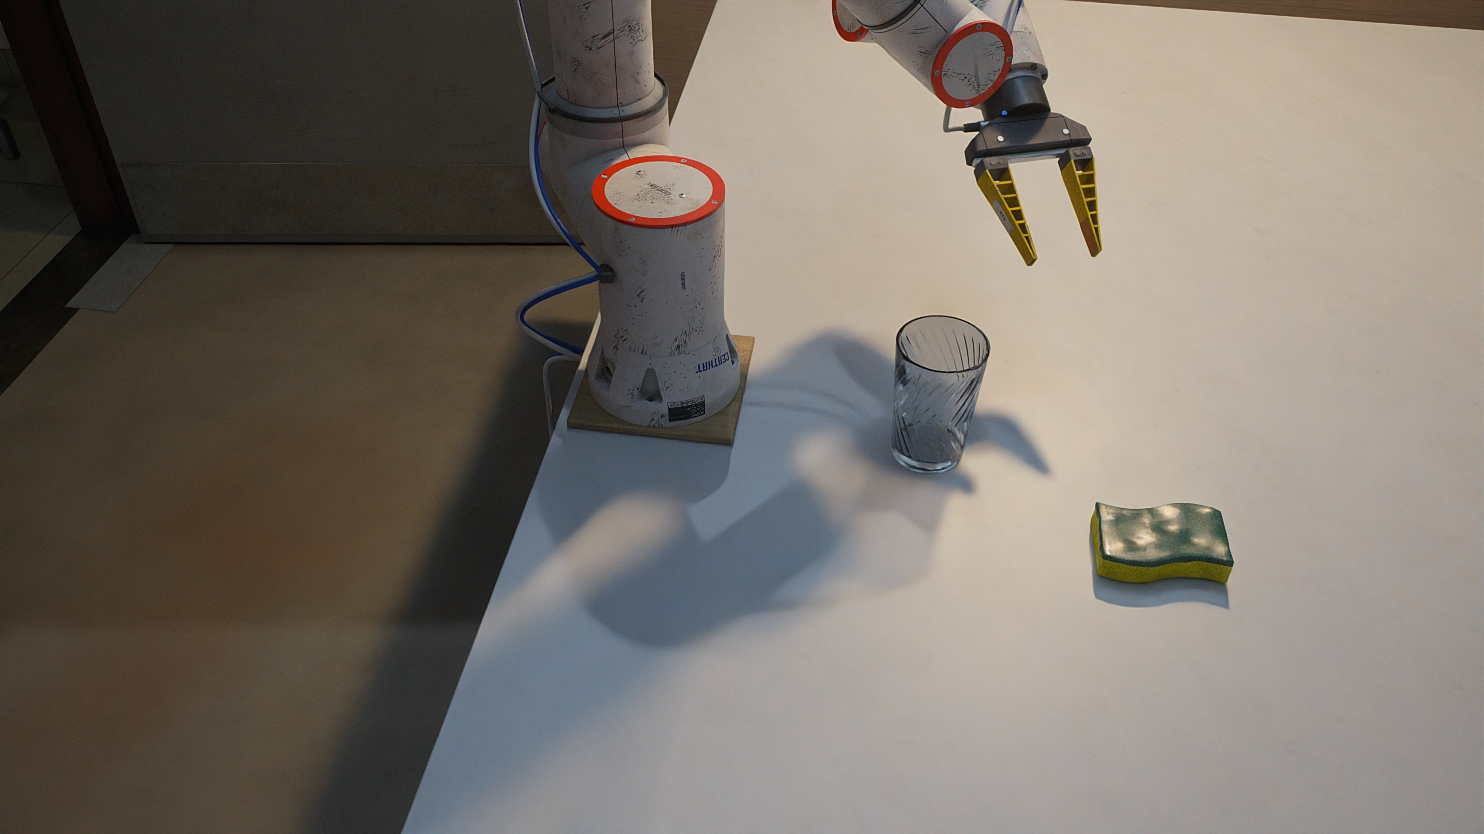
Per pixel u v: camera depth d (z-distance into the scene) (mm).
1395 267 1413
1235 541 1091
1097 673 982
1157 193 1524
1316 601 1041
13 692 1809
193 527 2059
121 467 2162
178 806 1677
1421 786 910
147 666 1848
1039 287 1372
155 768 1719
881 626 1013
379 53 2397
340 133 2506
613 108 1132
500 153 2544
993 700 961
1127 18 1906
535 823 876
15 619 1909
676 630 1007
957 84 1092
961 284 1374
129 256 2636
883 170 1555
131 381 2334
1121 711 955
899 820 883
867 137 1617
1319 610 1034
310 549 2027
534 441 2229
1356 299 1365
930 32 1056
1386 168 1579
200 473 2154
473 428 2252
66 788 1694
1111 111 1681
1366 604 1039
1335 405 1230
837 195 1509
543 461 1152
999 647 999
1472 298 1370
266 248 2670
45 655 1860
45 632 1892
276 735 1762
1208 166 1575
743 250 1417
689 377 1157
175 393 2311
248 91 2442
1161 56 1809
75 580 1969
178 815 1667
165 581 1971
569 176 1170
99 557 2006
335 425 2252
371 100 2461
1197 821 886
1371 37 1870
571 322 2492
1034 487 1137
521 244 2697
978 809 890
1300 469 1161
